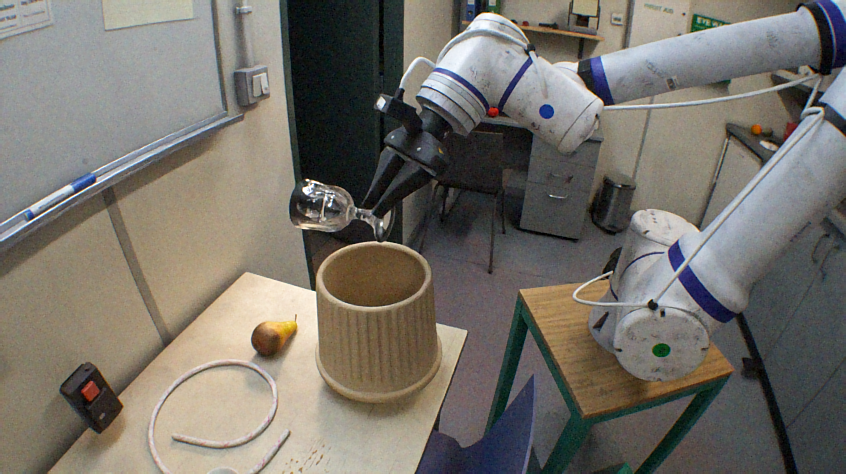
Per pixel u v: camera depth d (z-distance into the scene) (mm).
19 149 408
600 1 2197
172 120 692
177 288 811
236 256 998
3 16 321
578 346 834
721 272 481
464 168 2054
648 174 2672
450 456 896
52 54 417
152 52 599
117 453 546
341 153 2184
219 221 912
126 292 674
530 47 501
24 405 457
